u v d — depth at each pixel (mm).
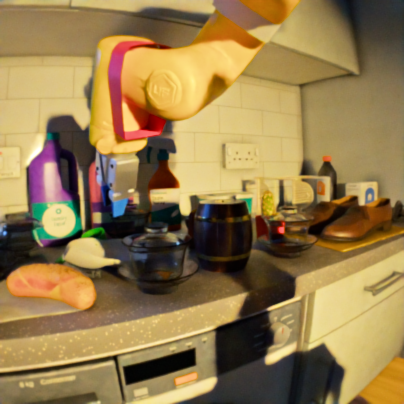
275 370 596
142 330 364
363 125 1068
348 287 647
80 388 390
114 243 617
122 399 445
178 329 389
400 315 848
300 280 498
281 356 600
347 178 1157
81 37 710
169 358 461
